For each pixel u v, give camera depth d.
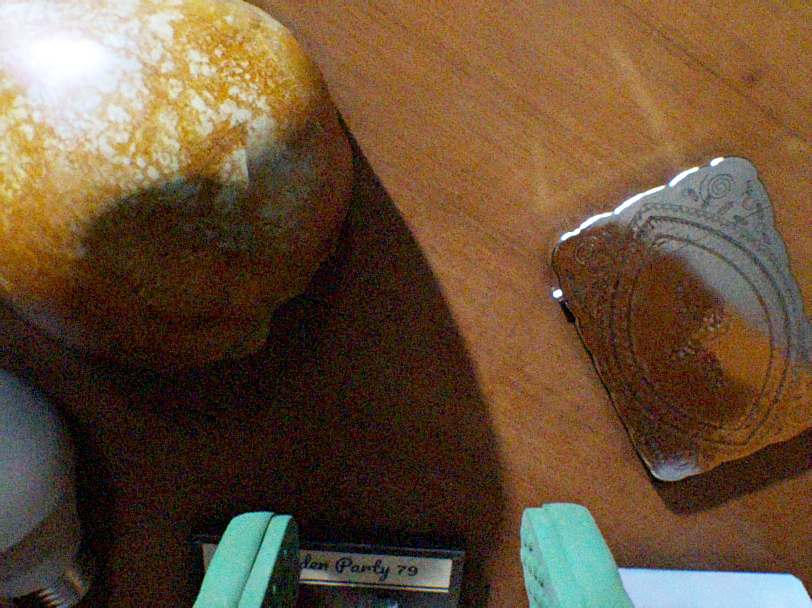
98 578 0.234
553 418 0.201
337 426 0.204
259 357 0.195
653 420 0.191
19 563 0.177
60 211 0.111
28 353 0.196
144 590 0.236
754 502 0.213
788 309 0.176
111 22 0.112
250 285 0.139
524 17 0.155
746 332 0.179
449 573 0.217
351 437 0.206
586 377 0.195
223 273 0.134
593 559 0.089
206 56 0.116
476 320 0.188
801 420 0.190
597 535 0.095
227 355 0.156
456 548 0.215
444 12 0.155
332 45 0.158
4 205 0.113
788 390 0.186
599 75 0.160
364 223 0.177
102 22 0.112
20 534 0.167
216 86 0.116
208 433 0.207
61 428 0.181
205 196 0.118
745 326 0.178
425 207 0.174
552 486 0.212
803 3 0.152
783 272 0.171
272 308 0.150
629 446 0.205
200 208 0.119
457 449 0.207
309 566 0.217
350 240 0.179
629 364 0.184
